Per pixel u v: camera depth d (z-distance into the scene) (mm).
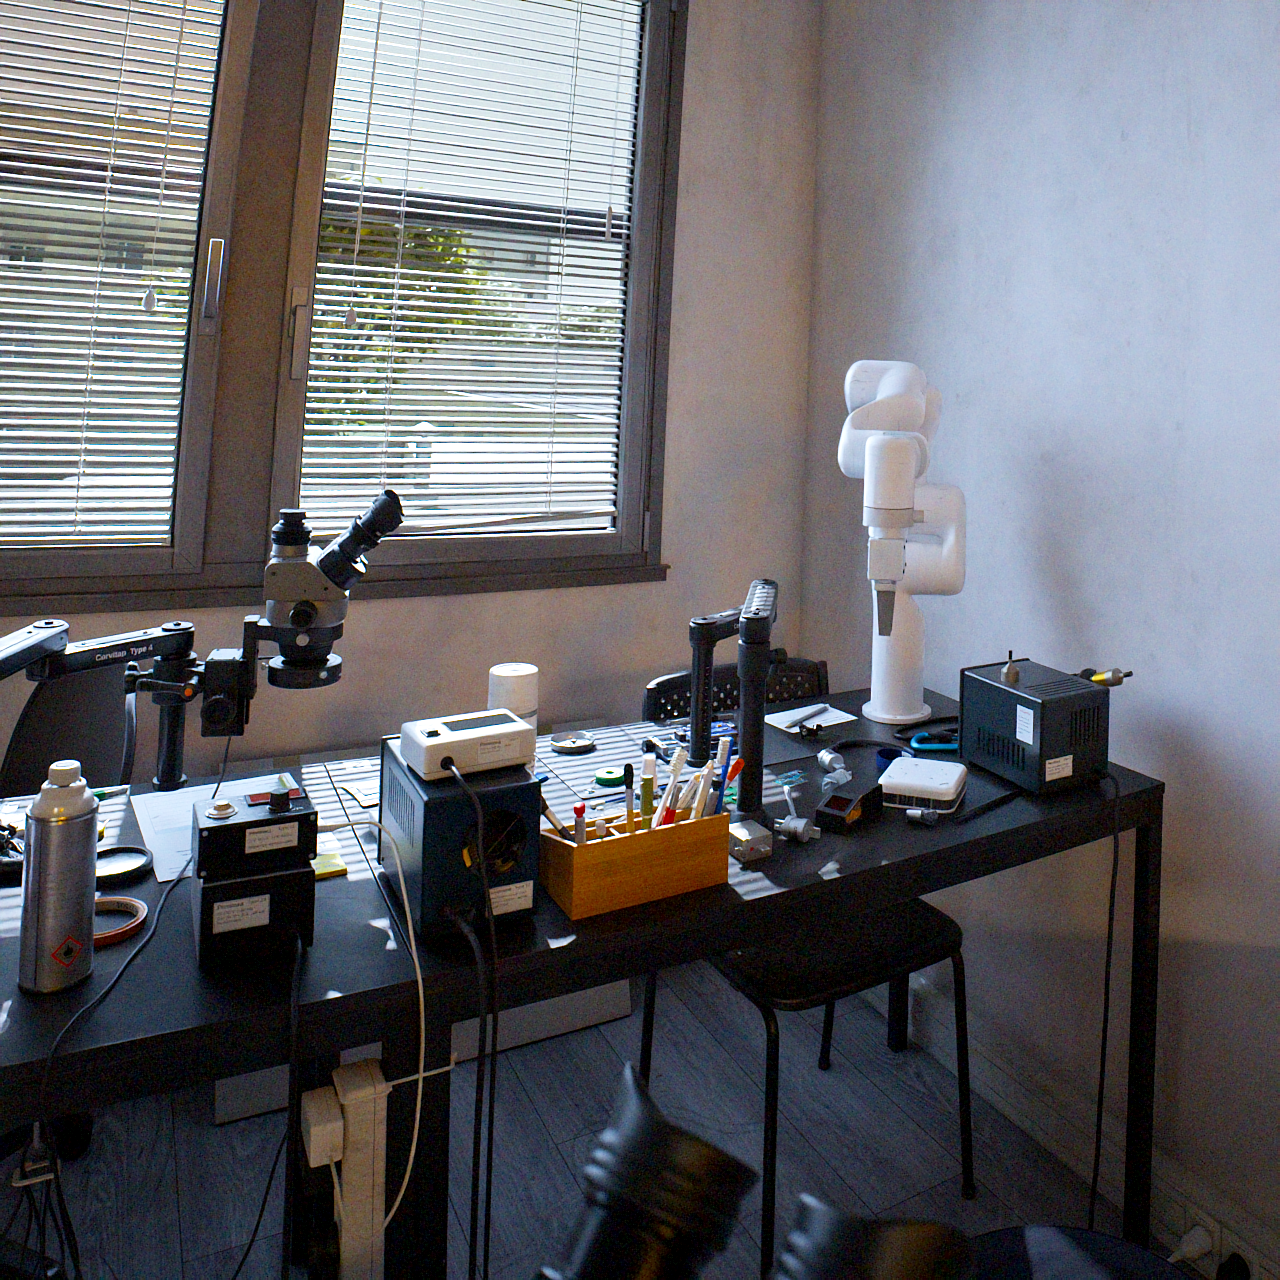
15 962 975
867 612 2450
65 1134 1584
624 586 2436
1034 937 1918
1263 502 1642
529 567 2319
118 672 1638
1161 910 1698
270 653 2012
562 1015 2066
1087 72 2054
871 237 2589
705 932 1204
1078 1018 1809
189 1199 1533
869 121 2646
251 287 2062
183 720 1341
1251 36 1750
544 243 2408
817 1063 2008
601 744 1736
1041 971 1893
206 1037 913
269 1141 1680
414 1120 1004
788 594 2670
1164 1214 1559
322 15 2165
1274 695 1583
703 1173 271
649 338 2507
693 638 1564
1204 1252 1481
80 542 1839
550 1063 1961
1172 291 1834
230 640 1975
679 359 2569
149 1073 886
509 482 2310
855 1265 236
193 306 1952
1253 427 1672
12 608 1772
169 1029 901
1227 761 1635
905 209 2488
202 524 1943
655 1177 268
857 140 2681
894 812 1514
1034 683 1672
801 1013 2179
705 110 2669
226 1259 1427
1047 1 2165
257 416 2046
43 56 1808
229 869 1022
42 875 944
